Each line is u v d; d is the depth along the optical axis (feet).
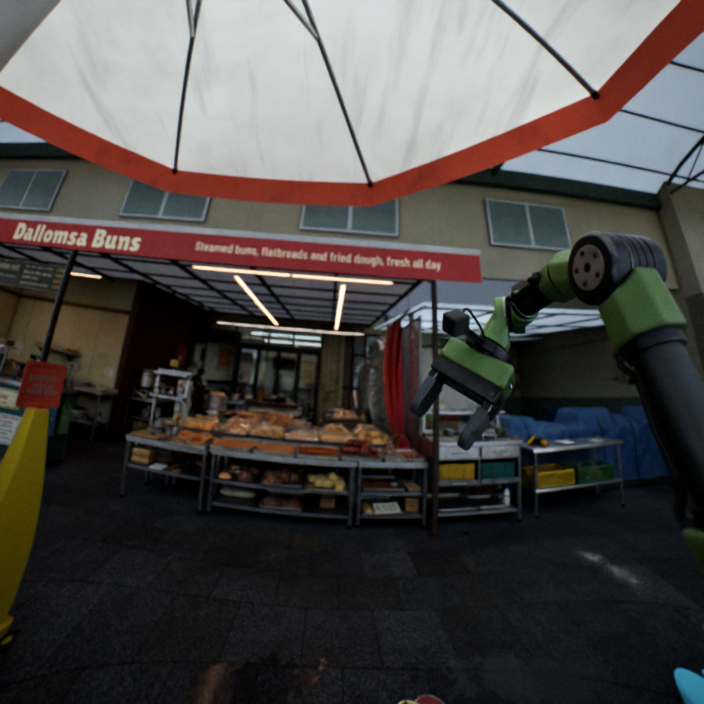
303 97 3.416
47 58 2.650
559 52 2.499
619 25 2.079
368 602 5.361
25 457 4.239
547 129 2.921
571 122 2.773
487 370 1.276
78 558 5.436
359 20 2.710
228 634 4.250
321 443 11.643
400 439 12.804
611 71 2.427
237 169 4.194
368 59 2.995
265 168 4.165
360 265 7.120
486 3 2.363
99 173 14.630
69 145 3.246
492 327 1.412
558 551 7.108
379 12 2.613
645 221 15.683
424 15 2.551
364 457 9.947
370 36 2.807
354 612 5.038
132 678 3.629
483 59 2.728
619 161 15.023
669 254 14.994
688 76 11.097
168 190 4.136
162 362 21.081
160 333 20.773
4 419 9.134
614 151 14.639
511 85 2.846
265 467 13.130
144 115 3.479
